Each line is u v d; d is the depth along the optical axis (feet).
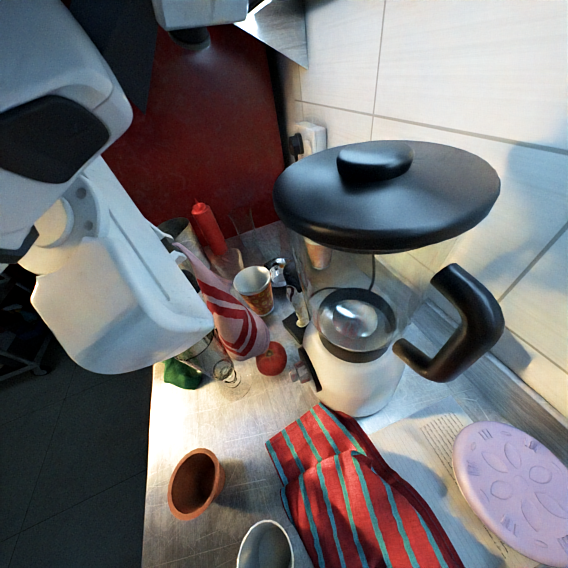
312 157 0.628
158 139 2.076
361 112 1.269
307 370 1.080
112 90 0.228
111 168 2.082
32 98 0.195
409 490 0.962
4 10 0.196
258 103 2.187
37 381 4.892
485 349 0.389
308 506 0.935
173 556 0.942
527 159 0.688
